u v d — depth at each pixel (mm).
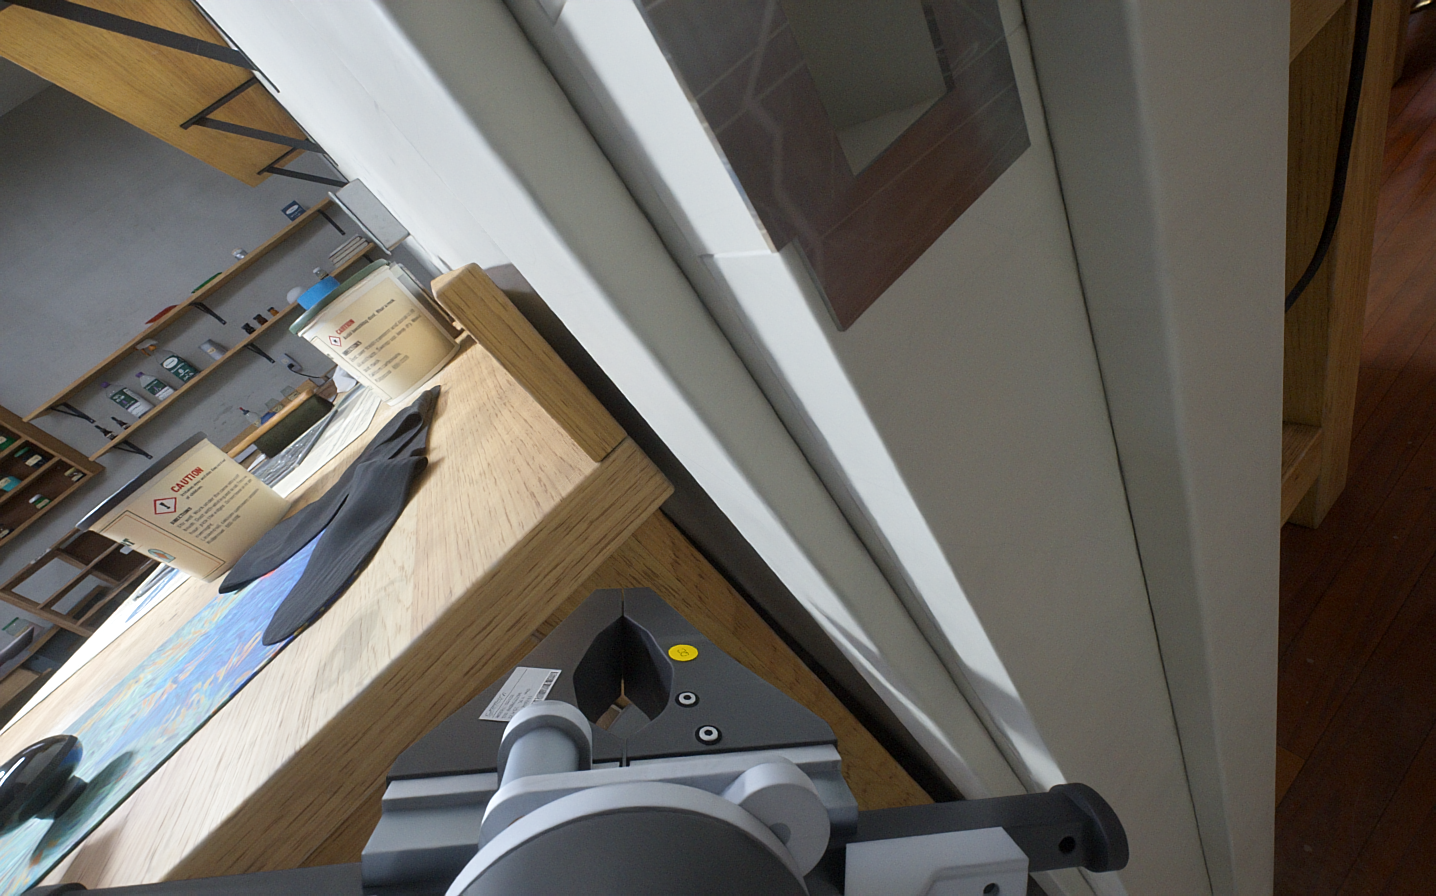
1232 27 66
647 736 100
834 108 77
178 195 2675
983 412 82
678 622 147
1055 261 81
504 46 63
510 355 186
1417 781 536
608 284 76
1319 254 391
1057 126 71
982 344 78
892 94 68
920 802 474
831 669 754
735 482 106
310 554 372
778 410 97
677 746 97
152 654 436
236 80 995
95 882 202
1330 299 529
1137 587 129
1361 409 792
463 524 250
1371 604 642
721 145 50
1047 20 63
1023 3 64
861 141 68
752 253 63
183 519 497
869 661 160
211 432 2974
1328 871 528
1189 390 87
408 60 63
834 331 64
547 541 210
